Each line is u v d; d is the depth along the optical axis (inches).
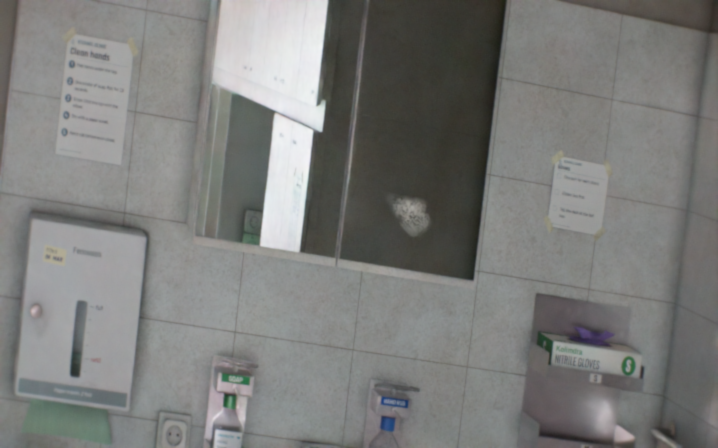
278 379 174.23
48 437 169.60
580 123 178.99
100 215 168.89
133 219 169.64
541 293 179.63
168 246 170.63
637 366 176.90
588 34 178.36
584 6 178.01
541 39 177.28
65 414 167.25
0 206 166.66
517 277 178.90
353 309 175.33
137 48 168.30
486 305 178.41
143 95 168.82
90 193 168.49
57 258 163.52
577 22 177.98
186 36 169.25
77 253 163.90
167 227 170.45
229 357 172.93
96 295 164.66
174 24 168.89
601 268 180.86
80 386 165.06
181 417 172.01
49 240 163.23
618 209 180.72
